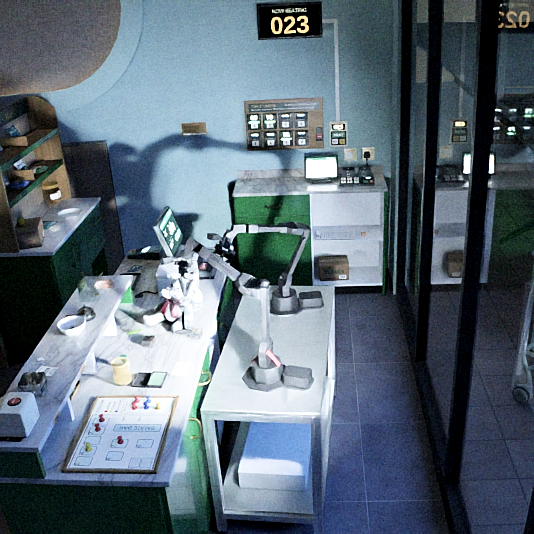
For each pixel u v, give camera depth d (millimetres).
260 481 2991
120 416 2392
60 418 2383
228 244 3118
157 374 2616
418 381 3848
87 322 2766
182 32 4484
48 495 2145
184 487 2410
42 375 2334
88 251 4625
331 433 3578
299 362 2918
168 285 3217
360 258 5177
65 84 4661
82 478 2111
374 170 4852
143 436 2284
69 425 2365
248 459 3056
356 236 4849
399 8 4069
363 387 3943
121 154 4903
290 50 4508
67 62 4589
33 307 4146
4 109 4189
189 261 2636
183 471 2403
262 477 2978
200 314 3072
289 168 4894
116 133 4831
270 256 4851
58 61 4587
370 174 4714
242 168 4911
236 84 4632
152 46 4535
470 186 2385
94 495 2132
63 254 4162
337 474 3288
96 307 2885
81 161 4920
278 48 4505
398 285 4854
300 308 3344
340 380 4021
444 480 3023
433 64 3176
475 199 2391
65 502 2155
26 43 4551
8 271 4038
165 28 4476
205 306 3140
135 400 2461
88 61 4581
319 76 4579
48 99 4665
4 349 4284
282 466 3002
